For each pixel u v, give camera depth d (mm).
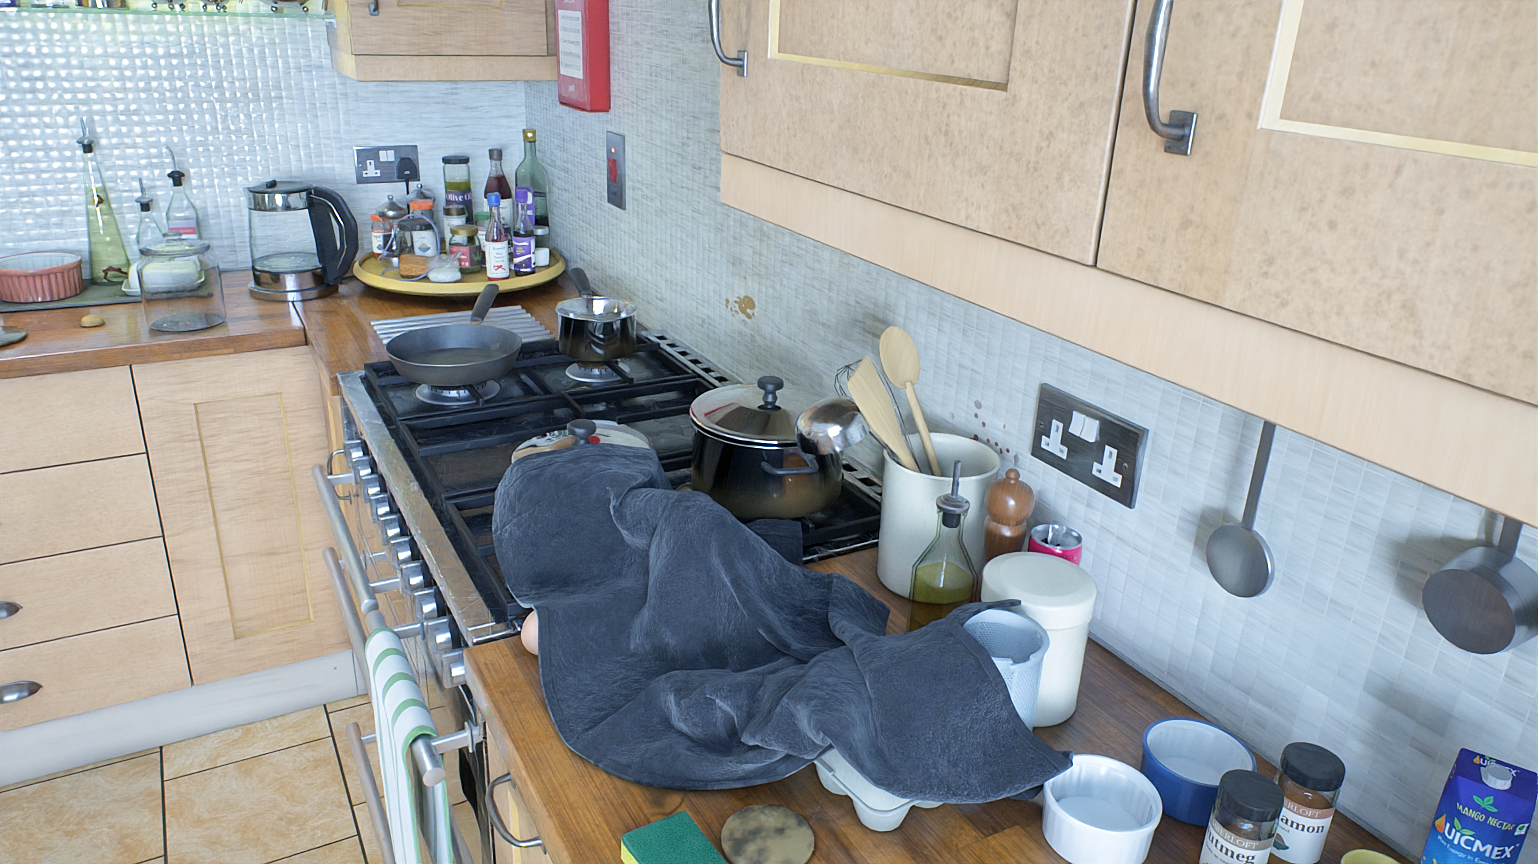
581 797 901
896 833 875
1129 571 1095
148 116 2264
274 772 2222
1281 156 517
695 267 1906
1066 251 652
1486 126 442
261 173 2406
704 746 958
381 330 2042
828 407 1129
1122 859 835
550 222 2597
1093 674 1093
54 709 2112
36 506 1972
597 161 2255
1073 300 657
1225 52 536
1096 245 634
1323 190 501
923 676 869
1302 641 929
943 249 761
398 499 1404
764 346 1721
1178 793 890
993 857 854
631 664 1072
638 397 1796
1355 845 881
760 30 933
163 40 2231
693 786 907
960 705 864
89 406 1957
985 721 872
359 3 2087
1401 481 830
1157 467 1042
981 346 1247
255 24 2301
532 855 1061
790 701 869
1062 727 1011
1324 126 503
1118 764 897
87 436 1973
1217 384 573
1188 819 894
